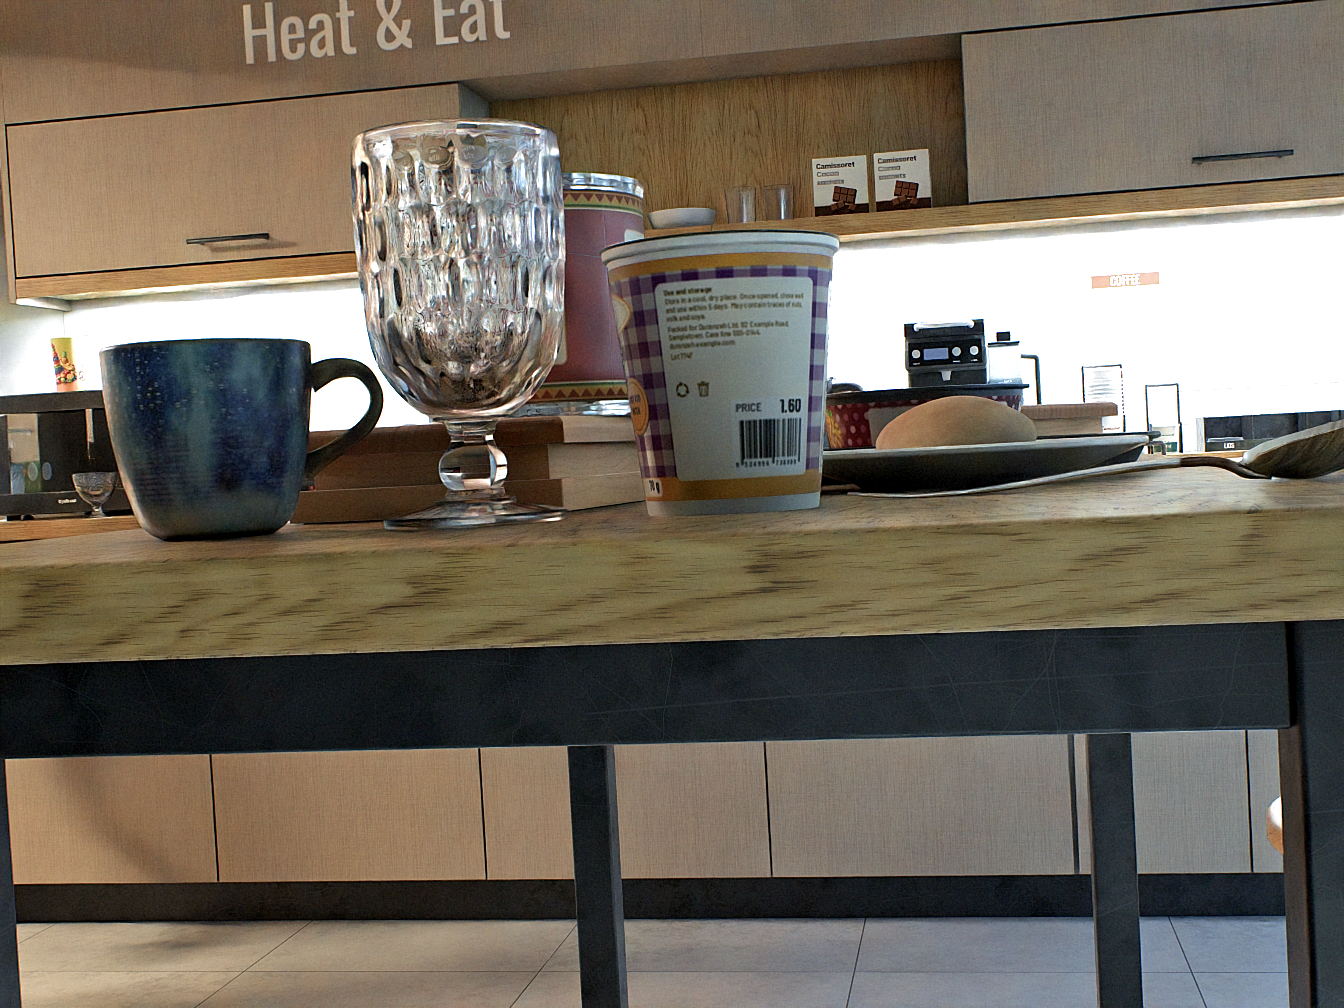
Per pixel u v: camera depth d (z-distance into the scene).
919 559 0.485
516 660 0.564
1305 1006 0.527
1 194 4.269
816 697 0.547
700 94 3.942
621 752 3.446
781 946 3.276
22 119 3.978
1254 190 3.500
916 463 0.798
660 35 3.705
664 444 0.648
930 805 3.340
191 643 0.525
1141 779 3.266
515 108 4.021
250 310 4.149
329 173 3.851
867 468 0.817
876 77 3.870
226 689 0.583
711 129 3.941
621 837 3.453
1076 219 3.717
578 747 1.651
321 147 3.852
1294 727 0.523
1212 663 0.525
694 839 3.426
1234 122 3.502
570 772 1.654
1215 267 3.747
